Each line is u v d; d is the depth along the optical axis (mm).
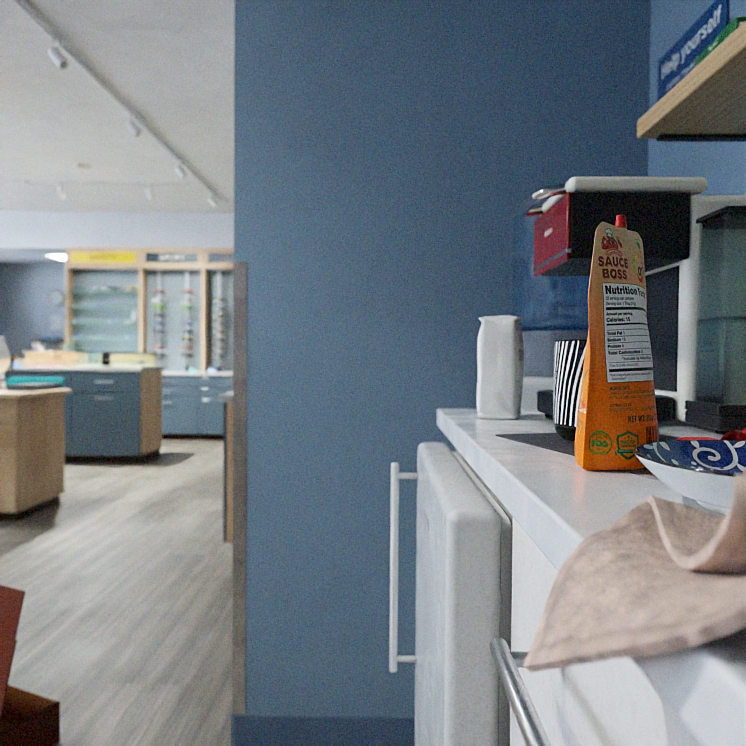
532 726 332
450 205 1569
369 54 1562
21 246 7942
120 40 3603
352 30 1562
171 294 7908
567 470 505
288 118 1569
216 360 7921
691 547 267
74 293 7924
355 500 1589
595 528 332
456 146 1565
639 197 821
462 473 793
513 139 1563
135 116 4668
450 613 599
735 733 175
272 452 1589
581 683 379
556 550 354
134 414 5851
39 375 5854
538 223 974
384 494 1588
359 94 1565
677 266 843
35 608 2524
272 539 1594
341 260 1575
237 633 1600
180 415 7564
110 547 3334
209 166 5979
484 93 1561
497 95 1561
